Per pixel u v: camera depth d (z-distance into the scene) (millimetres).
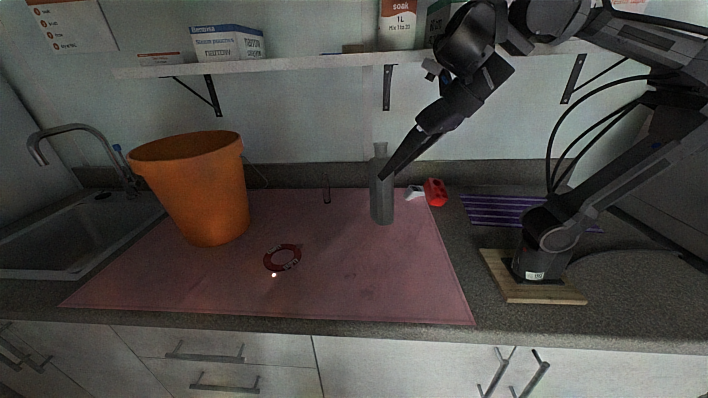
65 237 917
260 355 608
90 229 995
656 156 380
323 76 813
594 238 651
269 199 922
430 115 378
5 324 617
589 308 481
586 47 517
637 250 599
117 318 528
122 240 746
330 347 564
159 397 800
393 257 627
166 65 603
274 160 983
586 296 504
